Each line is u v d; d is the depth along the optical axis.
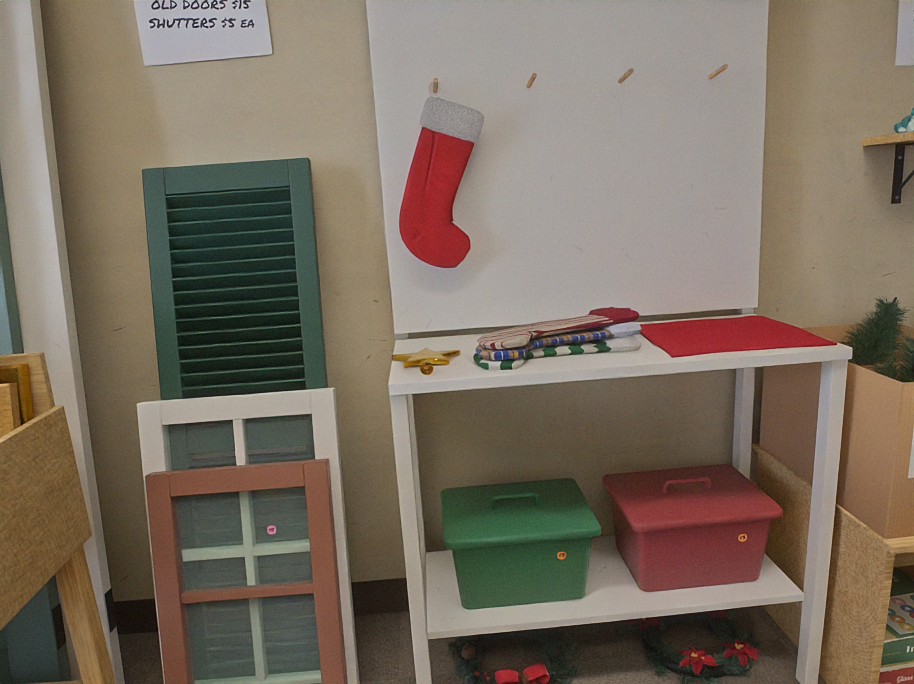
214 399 1.329
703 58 1.339
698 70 1.344
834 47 1.424
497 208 1.383
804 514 1.381
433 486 1.605
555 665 1.393
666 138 1.372
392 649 1.534
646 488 1.423
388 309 1.497
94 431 1.519
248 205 1.355
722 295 1.459
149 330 1.473
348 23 1.352
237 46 1.346
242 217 1.377
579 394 1.574
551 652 1.450
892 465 1.095
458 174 1.319
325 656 1.313
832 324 1.574
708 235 1.425
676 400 1.594
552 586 1.319
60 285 1.273
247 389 1.377
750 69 1.349
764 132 1.458
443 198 1.325
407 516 1.174
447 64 1.311
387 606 1.670
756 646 1.429
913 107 1.465
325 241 1.453
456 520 1.337
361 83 1.381
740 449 1.547
